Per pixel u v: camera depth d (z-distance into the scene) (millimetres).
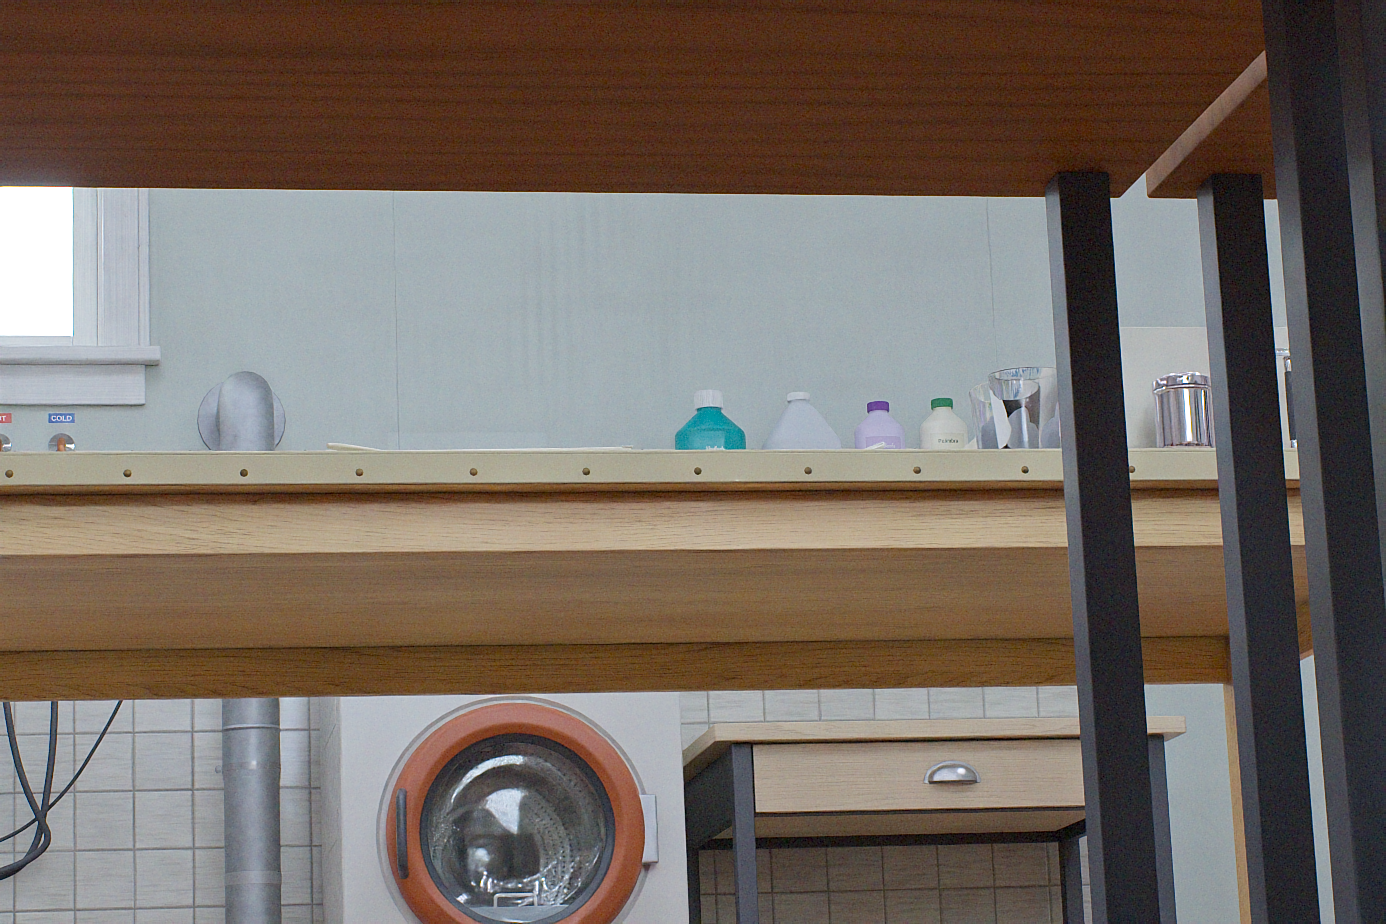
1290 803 2497
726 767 6146
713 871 6656
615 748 6025
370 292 6801
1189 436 3800
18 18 2164
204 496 3614
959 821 6450
